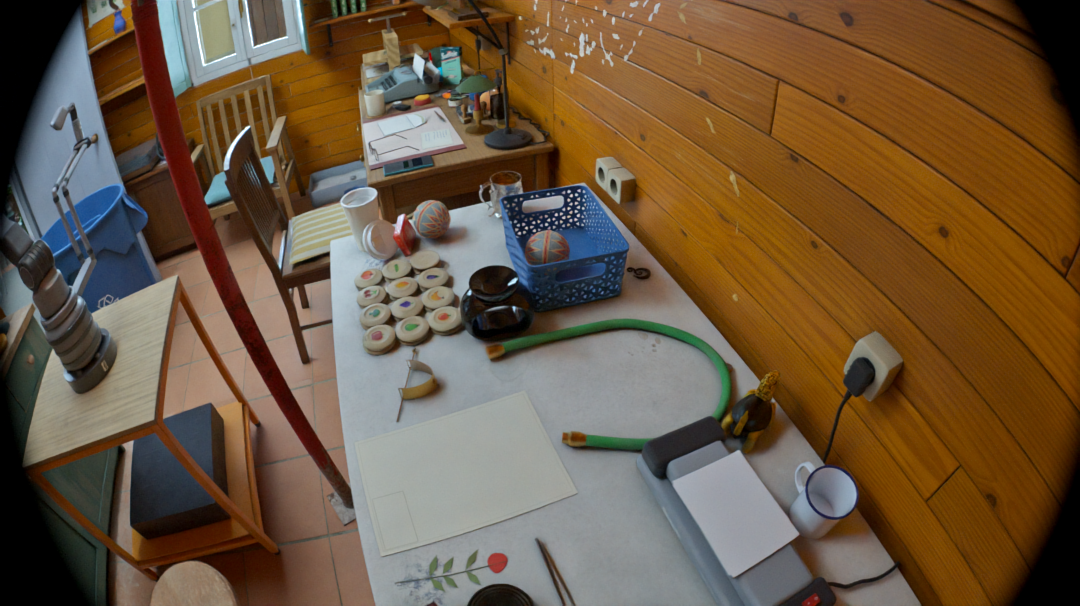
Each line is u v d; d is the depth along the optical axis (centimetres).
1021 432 34.1
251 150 160.9
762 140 70.3
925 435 50.0
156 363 91.2
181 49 203.1
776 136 67.0
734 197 81.4
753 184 76.2
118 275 156.4
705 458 64.5
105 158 173.9
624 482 69.9
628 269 107.3
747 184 77.1
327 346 194.8
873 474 60.5
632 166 113.6
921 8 35.0
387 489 68.8
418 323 93.9
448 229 121.5
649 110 99.3
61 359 76.4
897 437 55.3
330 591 117.8
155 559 101.7
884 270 53.8
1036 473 31.3
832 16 48.2
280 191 238.5
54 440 69.2
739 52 68.0
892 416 56.0
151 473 114.1
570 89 134.3
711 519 57.1
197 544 108.2
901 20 38.5
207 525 113.9
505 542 63.0
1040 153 27.2
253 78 244.3
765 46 62.1
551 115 154.0
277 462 151.3
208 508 110.6
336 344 92.2
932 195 43.4
